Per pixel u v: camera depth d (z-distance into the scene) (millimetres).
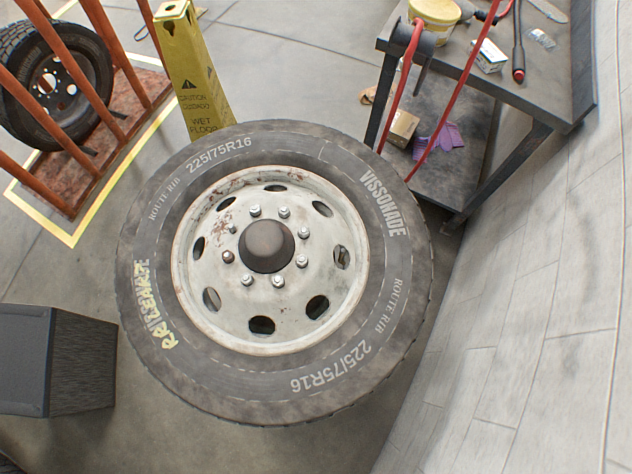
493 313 904
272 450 1220
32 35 1155
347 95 1883
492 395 696
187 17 942
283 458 1208
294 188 808
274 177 813
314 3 2263
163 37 903
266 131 817
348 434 1244
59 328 972
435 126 1526
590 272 535
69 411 946
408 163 1445
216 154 792
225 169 790
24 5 893
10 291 1447
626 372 369
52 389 882
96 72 1614
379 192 751
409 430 1069
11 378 849
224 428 1251
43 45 1214
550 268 694
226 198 803
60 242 1553
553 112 725
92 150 1746
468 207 1302
